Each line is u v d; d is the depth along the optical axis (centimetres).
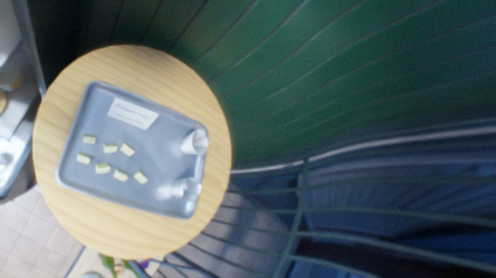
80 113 37.1
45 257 107.4
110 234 32.8
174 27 38.7
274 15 12.4
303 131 23.0
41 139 36.9
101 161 36.3
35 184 120.0
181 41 41.5
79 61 41.8
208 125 39.7
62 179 34.4
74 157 36.2
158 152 37.3
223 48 33.9
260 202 106.8
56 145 36.7
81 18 53.1
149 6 37.0
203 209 34.5
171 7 33.6
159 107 38.3
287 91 23.6
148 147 37.4
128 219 33.7
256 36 22.4
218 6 24.6
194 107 40.7
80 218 33.5
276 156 45.8
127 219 33.7
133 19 43.9
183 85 42.0
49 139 37.0
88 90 38.3
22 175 84.7
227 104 50.3
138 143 37.5
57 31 41.9
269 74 26.9
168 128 38.7
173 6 33.0
